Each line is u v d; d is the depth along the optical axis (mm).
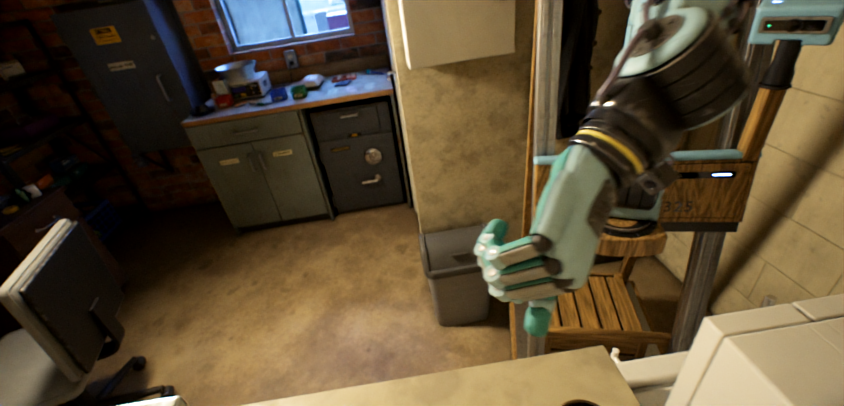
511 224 1830
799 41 679
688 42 261
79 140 2816
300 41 2703
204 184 3140
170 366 1840
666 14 297
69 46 2271
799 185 1223
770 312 457
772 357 409
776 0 638
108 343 1496
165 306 2208
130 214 2996
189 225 2960
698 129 1594
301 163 2451
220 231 2824
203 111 2282
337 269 2280
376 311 1959
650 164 306
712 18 263
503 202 1755
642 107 273
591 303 1425
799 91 1176
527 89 1472
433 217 1763
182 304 2203
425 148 1568
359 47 2677
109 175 3019
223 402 1640
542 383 620
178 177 3084
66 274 1269
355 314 1961
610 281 1502
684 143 1674
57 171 2634
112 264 2329
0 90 2137
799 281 1274
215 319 2066
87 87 2651
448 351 1703
